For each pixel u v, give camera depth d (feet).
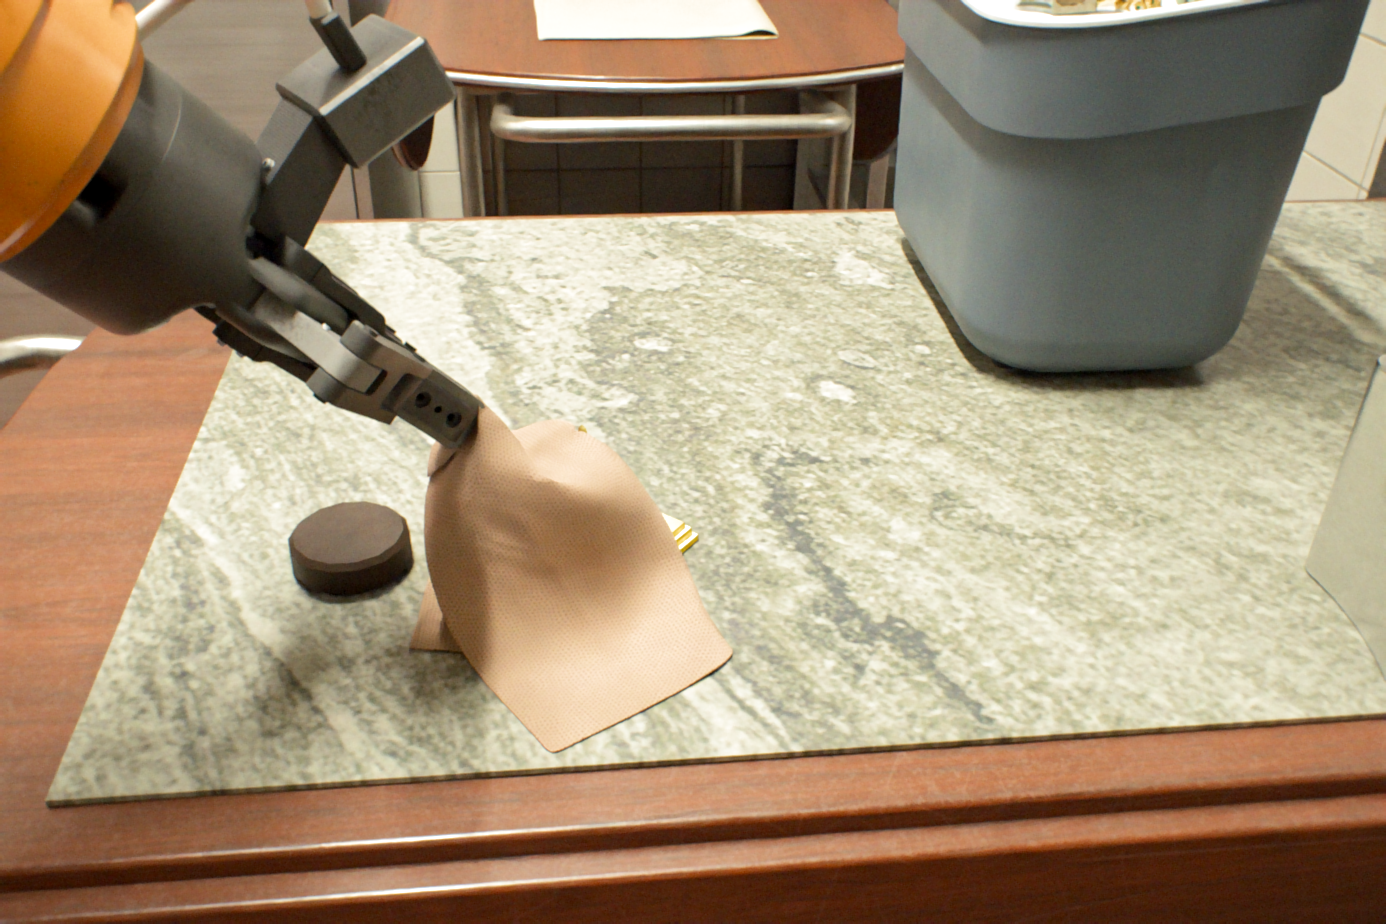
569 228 2.848
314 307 1.293
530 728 1.519
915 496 1.965
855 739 1.521
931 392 2.245
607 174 7.626
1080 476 2.023
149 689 1.568
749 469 2.020
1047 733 1.536
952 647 1.666
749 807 1.442
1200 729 1.559
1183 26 1.866
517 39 4.260
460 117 4.307
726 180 7.729
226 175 1.216
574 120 3.747
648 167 7.633
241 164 1.237
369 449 2.047
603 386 2.238
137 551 1.823
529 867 1.405
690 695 1.579
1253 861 1.499
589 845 1.421
